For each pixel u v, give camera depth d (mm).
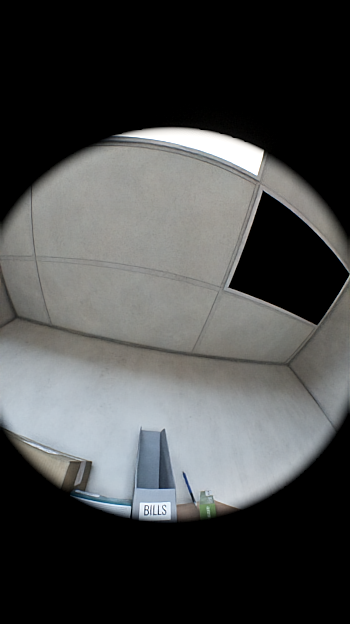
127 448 358
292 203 357
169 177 353
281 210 383
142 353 837
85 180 325
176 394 631
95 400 485
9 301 622
